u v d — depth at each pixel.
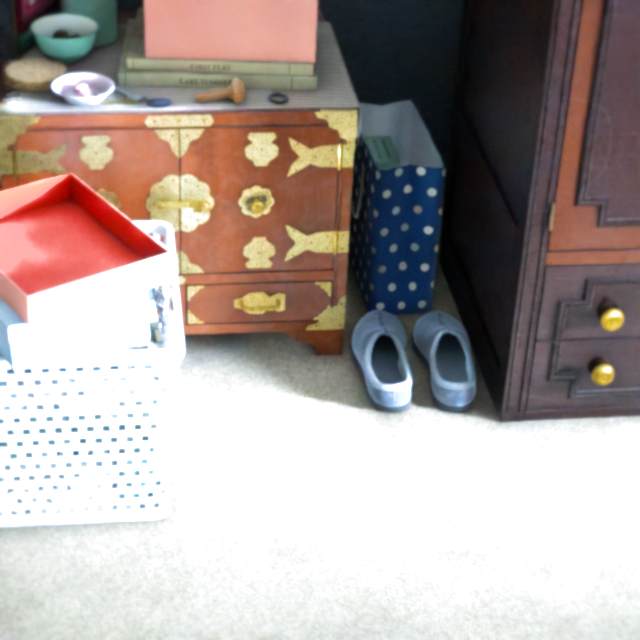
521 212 2.440
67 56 2.596
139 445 2.281
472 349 2.812
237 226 2.610
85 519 2.348
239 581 2.261
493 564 2.315
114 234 2.301
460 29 3.031
